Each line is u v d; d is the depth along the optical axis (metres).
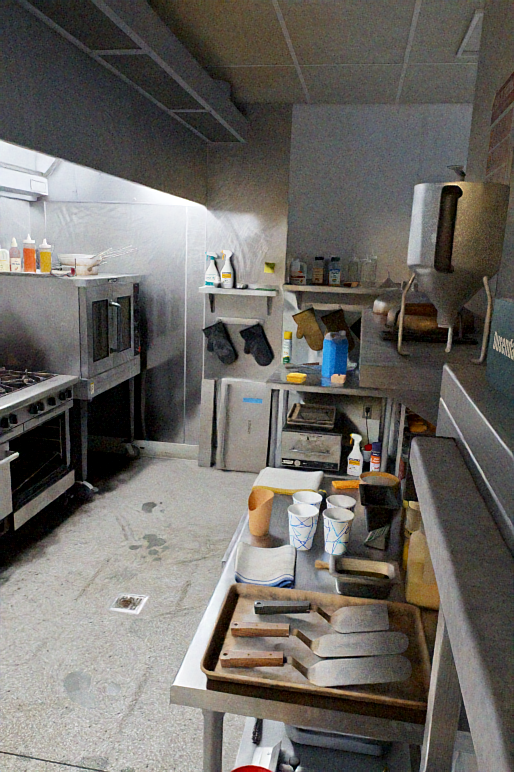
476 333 1.485
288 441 4.083
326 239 4.463
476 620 0.209
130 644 2.666
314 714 1.110
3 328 3.931
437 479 0.341
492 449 0.310
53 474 3.808
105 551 3.471
